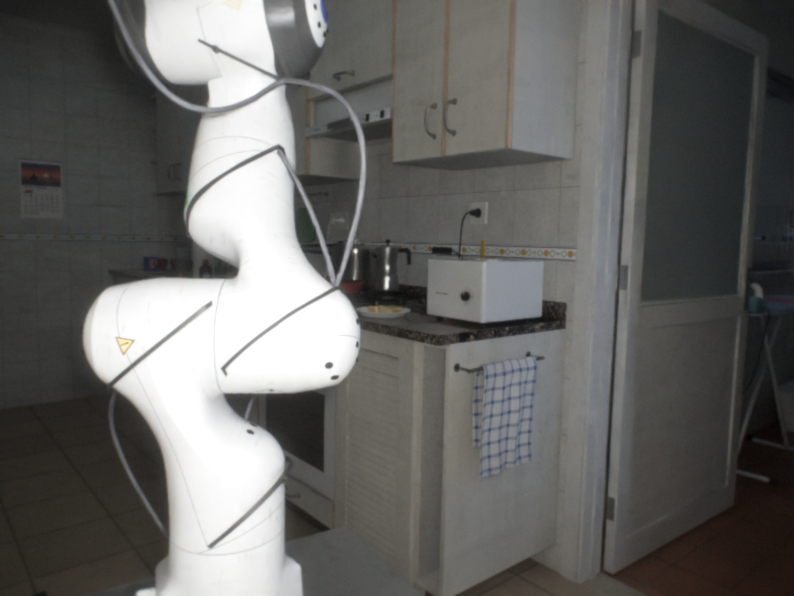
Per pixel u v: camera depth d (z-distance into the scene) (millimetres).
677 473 2354
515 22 1757
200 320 528
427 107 1986
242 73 616
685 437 2368
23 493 2669
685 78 2142
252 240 564
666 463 2292
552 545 2136
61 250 4057
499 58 1791
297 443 2473
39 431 3499
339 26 2415
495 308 1863
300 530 2388
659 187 2099
